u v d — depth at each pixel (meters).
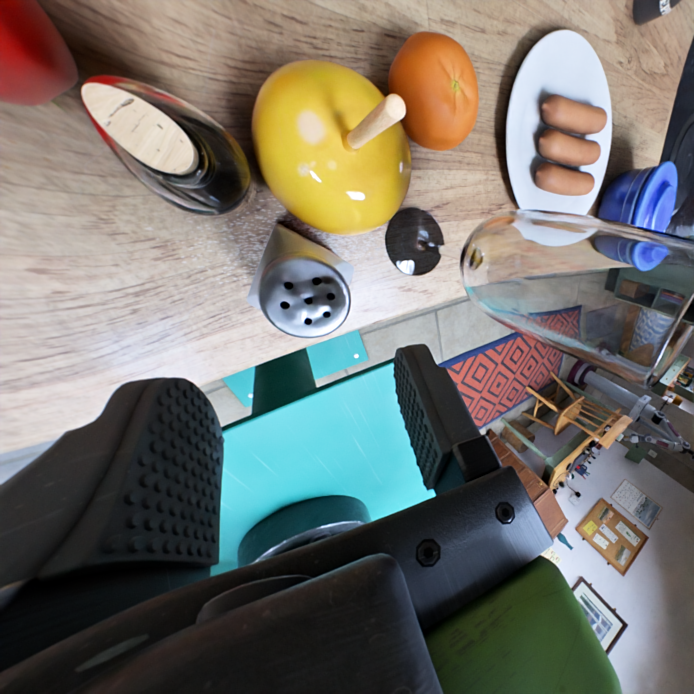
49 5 0.076
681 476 2.326
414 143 0.166
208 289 0.134
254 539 0.240
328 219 0.114
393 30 0.121
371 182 0.108
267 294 0.091
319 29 0.104
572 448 2.081
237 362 0.165
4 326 0.094
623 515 2.077
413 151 0.169
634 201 0.278
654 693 1.169
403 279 0.218
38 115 0.080
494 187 0.225
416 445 0.086
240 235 0.133
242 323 0.156
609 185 0.307
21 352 0.098
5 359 0.097
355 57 0.119
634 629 1.436
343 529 0.290
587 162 0.244
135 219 0.099
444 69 0.115
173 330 0.131
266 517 0.257
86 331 0.105
